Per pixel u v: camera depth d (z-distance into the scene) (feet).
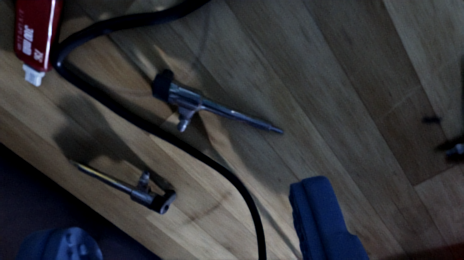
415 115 0.413
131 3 0.352
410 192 0.491
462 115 0.409
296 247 0.585
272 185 0.499
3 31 0.379
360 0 0.337
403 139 0.435
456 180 0.472
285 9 0.347
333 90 0.399
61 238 0.247
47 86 0.419
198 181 0.503
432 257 0.579
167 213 0.551
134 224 0.574
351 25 0.352
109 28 0.357
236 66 0.388
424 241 0.555
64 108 0.438
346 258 0.220
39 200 0.543
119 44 0.380
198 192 0.517
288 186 0.498
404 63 0.374
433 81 0.385
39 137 0.470
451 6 0.335
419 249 0.568
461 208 0.504
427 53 0.365
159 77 0.365
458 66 0.372
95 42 0.381
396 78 0.385
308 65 0.382
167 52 0.383
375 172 0.472
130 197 0.485
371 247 0.573
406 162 0.458
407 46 0.362
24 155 0.492
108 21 0.354
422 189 0.486
